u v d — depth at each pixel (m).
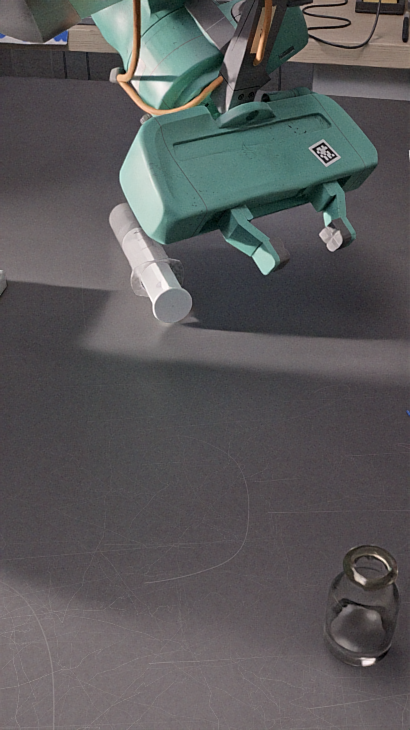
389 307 0.674
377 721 0.386
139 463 0.529
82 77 1.924
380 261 0.734
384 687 0.400
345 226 0.579
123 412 0.569
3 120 1.021
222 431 0.553
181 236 0.541
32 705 0.394
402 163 0.908
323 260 0.736
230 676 0.406
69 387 0.592
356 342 0.634
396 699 0.395
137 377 0.601
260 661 0.413
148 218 0.532
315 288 0.698
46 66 1.924
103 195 0.845
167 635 0.426
